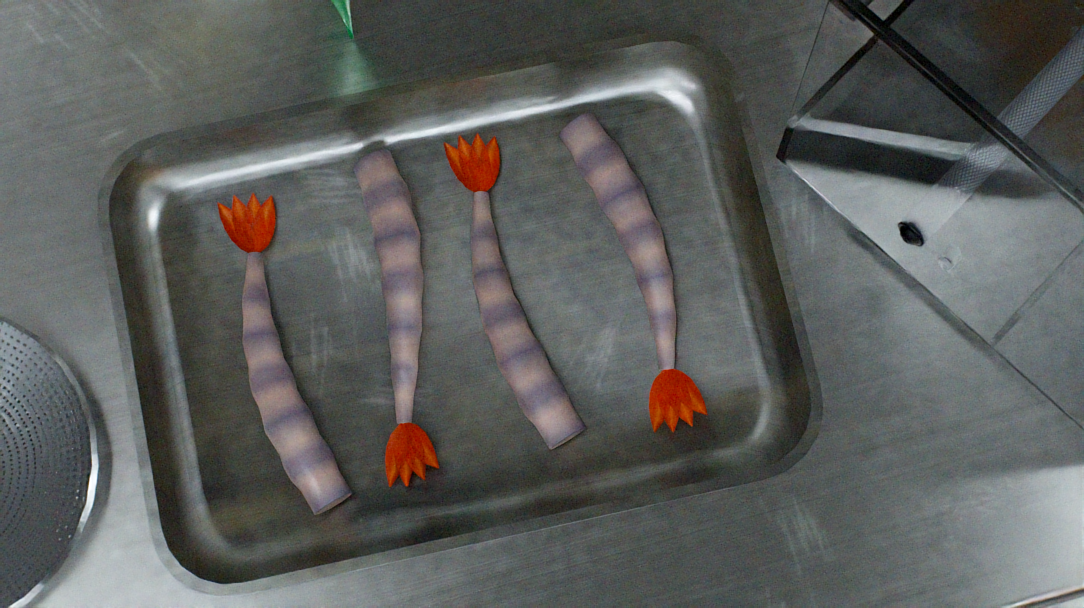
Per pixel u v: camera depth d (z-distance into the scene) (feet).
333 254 2.411
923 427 2.359
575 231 2.418
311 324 2.388
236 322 2.388
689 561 2.317
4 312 2.397
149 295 2.384
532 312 2.391
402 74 2.478
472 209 2.426
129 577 2.313
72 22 2.496
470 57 2.484
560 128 2.453
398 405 2.341
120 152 2.451
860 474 2.344
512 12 2.499
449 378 2.370
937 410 2.364
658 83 2.460
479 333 2.385
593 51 2.415
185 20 2.497
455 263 2.408
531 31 2.493
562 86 2.447
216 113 2.464
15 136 2.456
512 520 2.275
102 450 2.352
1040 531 2.326
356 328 2.386
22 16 2.499
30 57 2.484
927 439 2.355
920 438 2.355
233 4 2.503
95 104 2.467
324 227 2.420
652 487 2.295
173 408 2.351
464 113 2.444
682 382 2.341
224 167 2.430
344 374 2.371
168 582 2.311
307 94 2.471
